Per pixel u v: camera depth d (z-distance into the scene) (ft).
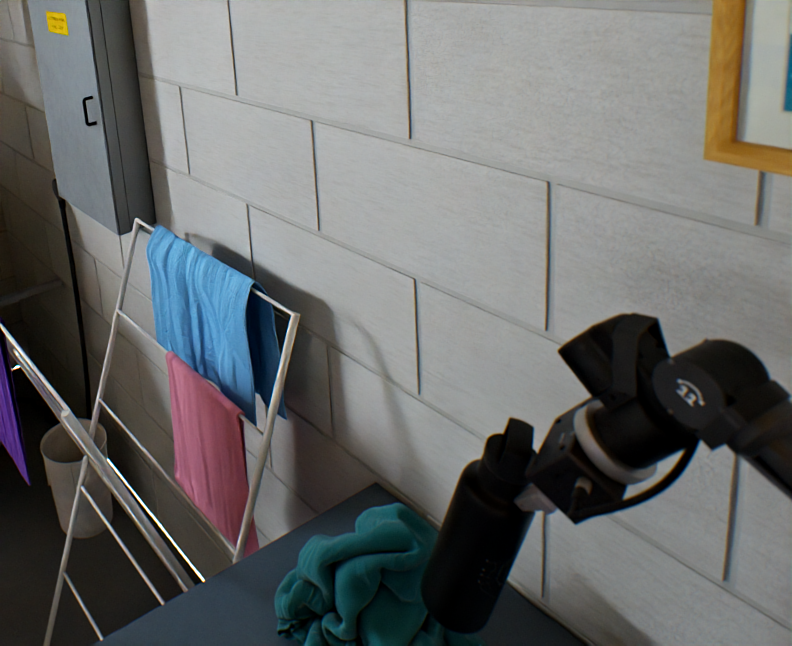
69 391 9.309
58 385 9.686
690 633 2.821
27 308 10.166
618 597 3.060
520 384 3.248
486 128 3.103
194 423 4.892
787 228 2.252
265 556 3.876
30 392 10.007
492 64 3.010
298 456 4.967
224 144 4.892
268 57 4.276
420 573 3.259
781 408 1.851
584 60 2.678
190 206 5.487
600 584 3.122
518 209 3.057
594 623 3.193
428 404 3.793
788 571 2.469
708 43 2.324
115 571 7.117
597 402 2.332
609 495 2.182
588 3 2.632
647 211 2.605
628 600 3.023
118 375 7.636
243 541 4.217
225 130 4.844
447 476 3.774
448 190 3.353
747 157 2.252
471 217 3.275
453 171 3.304
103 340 7.792
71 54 5.885
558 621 3.362
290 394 4.880
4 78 8.725
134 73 5.716
